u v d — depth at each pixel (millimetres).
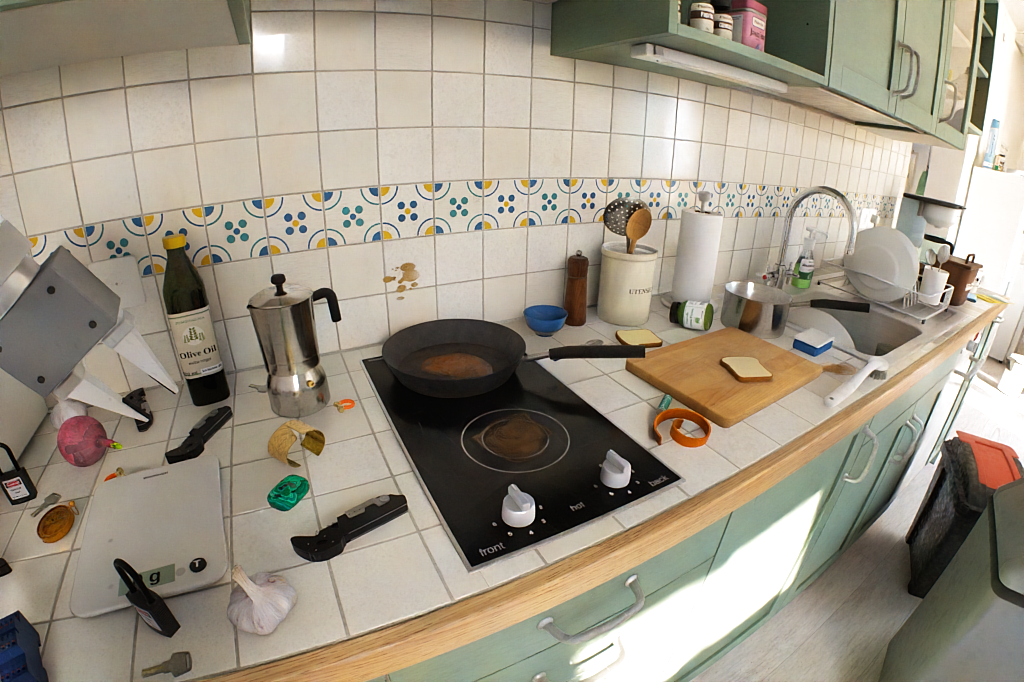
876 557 1404
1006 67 2280
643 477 556
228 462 555
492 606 395
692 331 996
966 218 2443
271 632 348
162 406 662
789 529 843
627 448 610
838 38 747
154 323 677
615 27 660
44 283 248
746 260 1354
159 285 661
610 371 821
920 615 941
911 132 1200
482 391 723
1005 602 598
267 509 487
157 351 694
